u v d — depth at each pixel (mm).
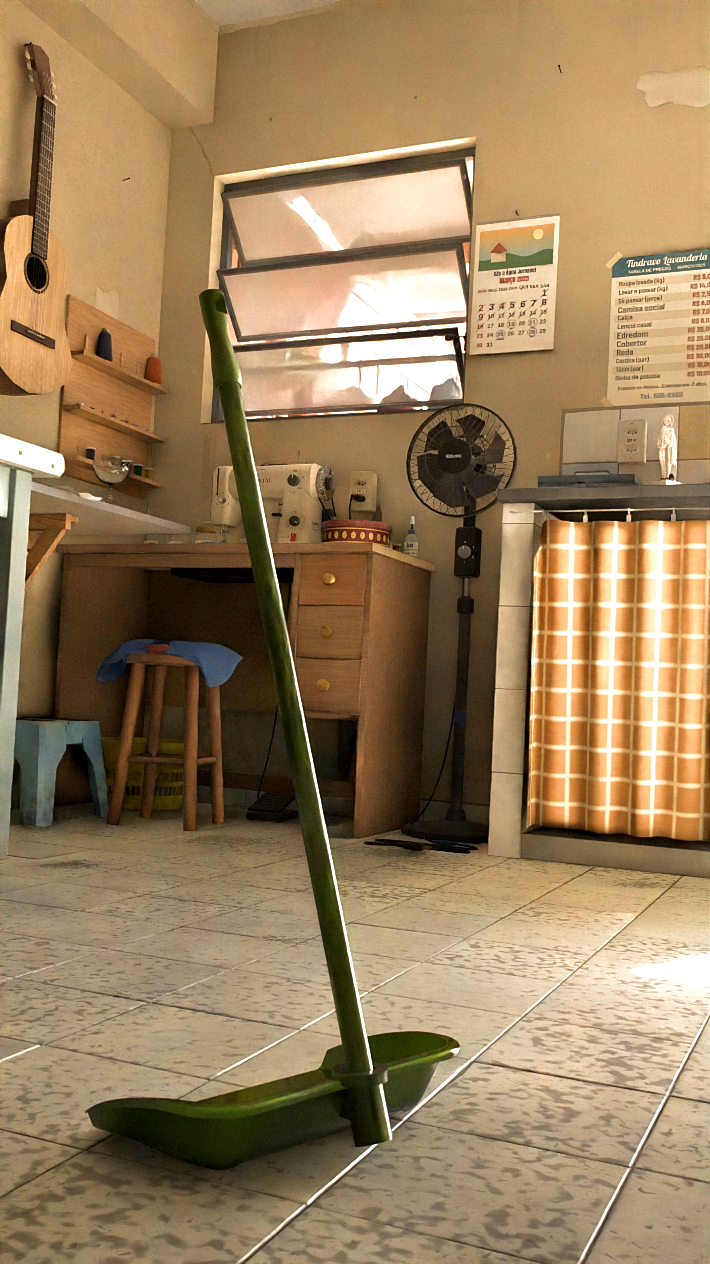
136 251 3792
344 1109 950
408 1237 810
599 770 2688
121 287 3719
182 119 3874
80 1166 900
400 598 3229
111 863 2401
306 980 1513
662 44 3300
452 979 1559
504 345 3412
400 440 3543
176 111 3822
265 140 3804
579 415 3320
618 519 3011
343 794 3461
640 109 3313
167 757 3216
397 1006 1409
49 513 2937
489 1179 916
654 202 3280
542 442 3363
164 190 3931
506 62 3486
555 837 2756
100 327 3595
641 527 2658
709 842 2785
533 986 1544
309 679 3092
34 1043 1200
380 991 1478
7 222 3090
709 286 3200
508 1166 943
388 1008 1398
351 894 2177
